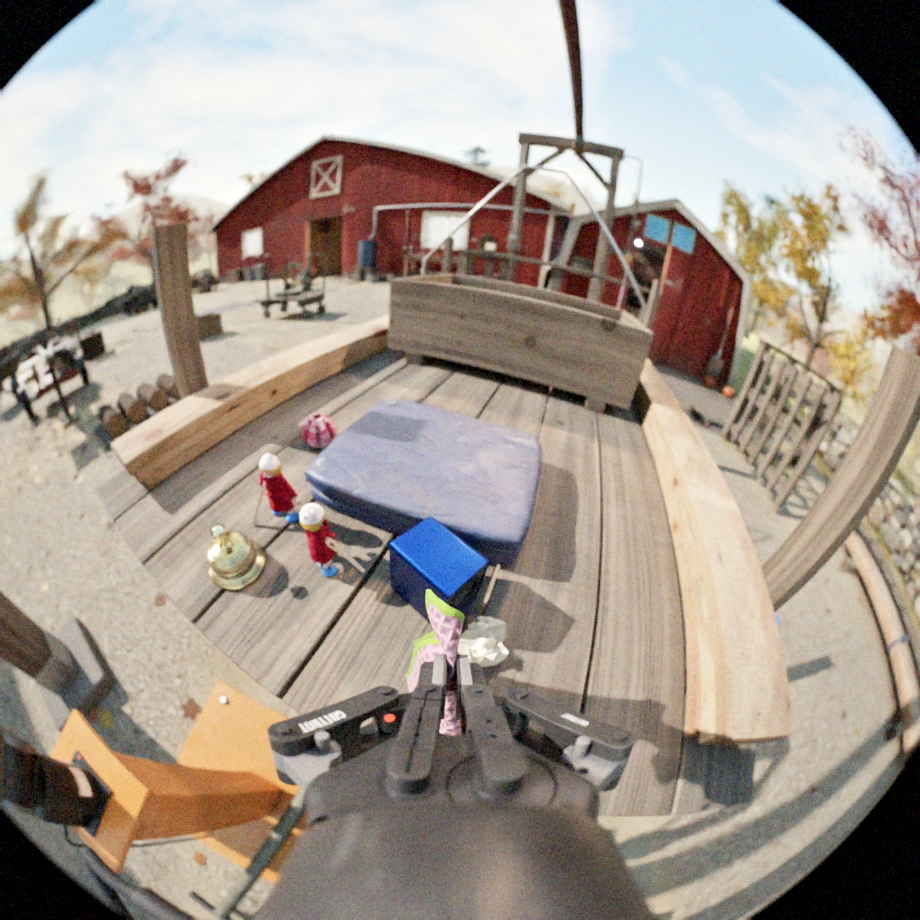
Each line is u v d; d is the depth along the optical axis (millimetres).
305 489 517
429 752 64
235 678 661
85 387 2170
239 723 544
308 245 9275
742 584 292
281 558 398
